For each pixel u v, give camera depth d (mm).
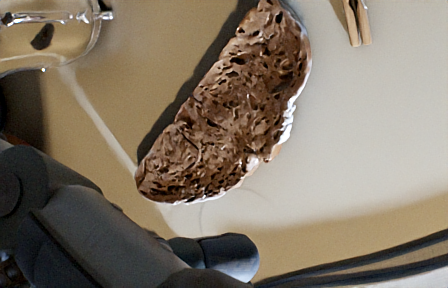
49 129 349
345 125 236
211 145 264
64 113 334
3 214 50
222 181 272
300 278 277
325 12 220
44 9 226
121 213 54
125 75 293
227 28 249
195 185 278
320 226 262
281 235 277
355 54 221
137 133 305
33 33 221
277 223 276
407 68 210
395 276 241
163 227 323
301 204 264
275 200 271
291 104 232
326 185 252
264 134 246
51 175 52
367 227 248
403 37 206
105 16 278
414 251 235
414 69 209
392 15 205
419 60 206
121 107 304
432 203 225
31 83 343
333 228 259
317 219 262
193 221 307
